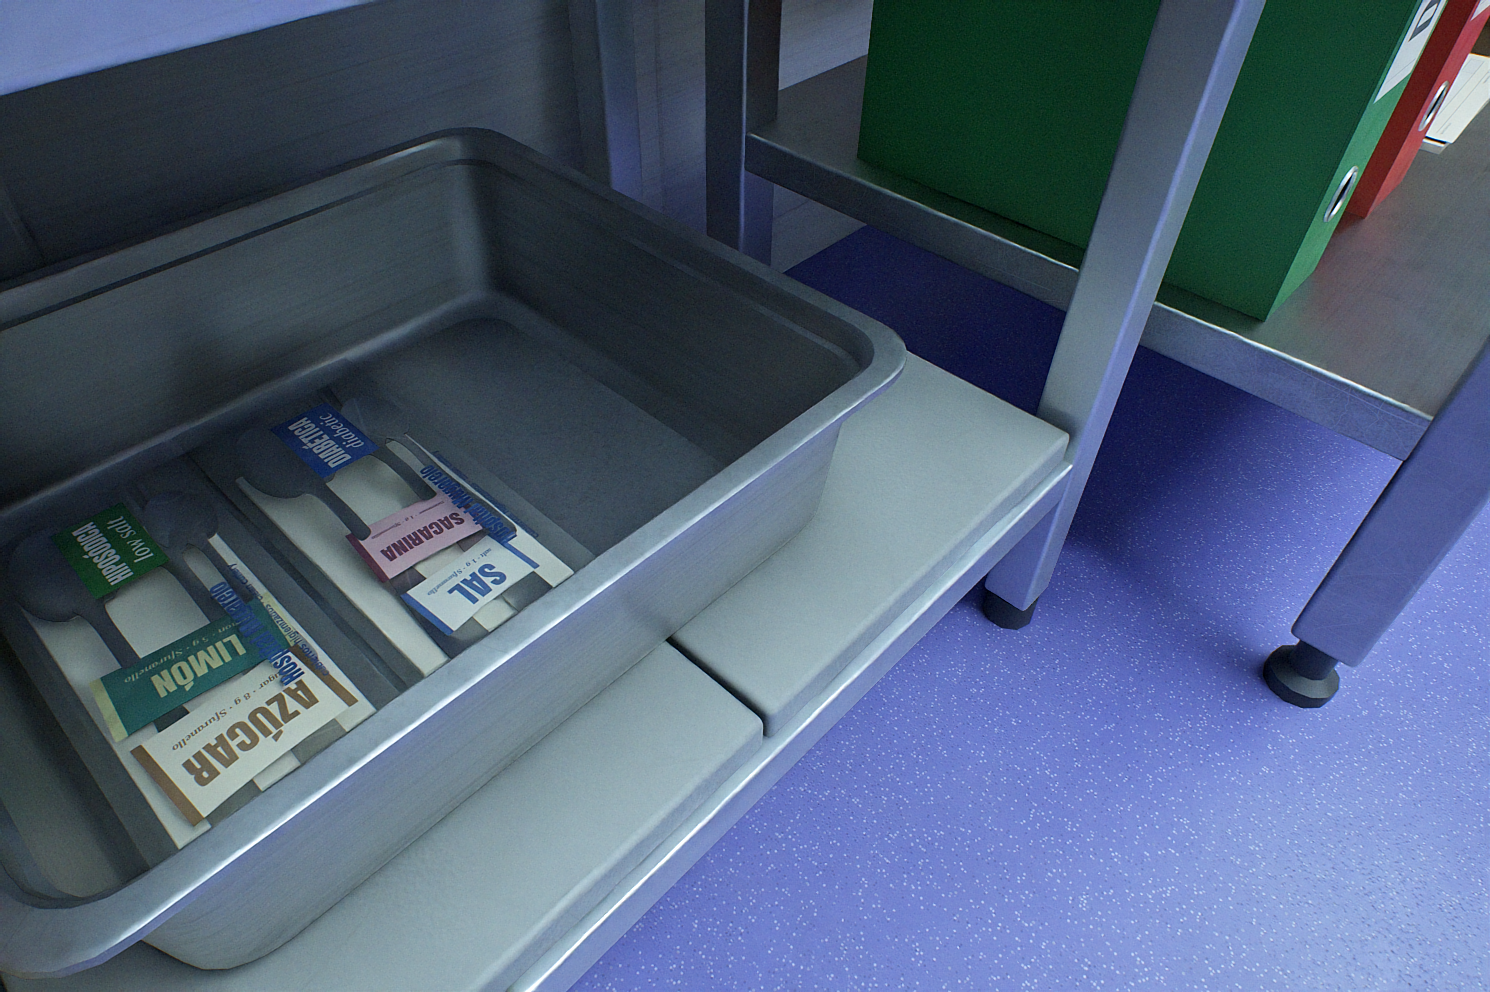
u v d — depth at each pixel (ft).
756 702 1.279
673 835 1.217
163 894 0.755
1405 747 1.914
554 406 1.712
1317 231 1.660
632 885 1.170
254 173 1.857
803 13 2.784
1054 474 1.719
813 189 2.199
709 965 1.592
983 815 1.793
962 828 1.774
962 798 1.817
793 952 1.609
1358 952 1.625
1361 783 1.854
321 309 1.712
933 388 1.773
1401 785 1.853
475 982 1.018
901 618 1.476
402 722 0.870
